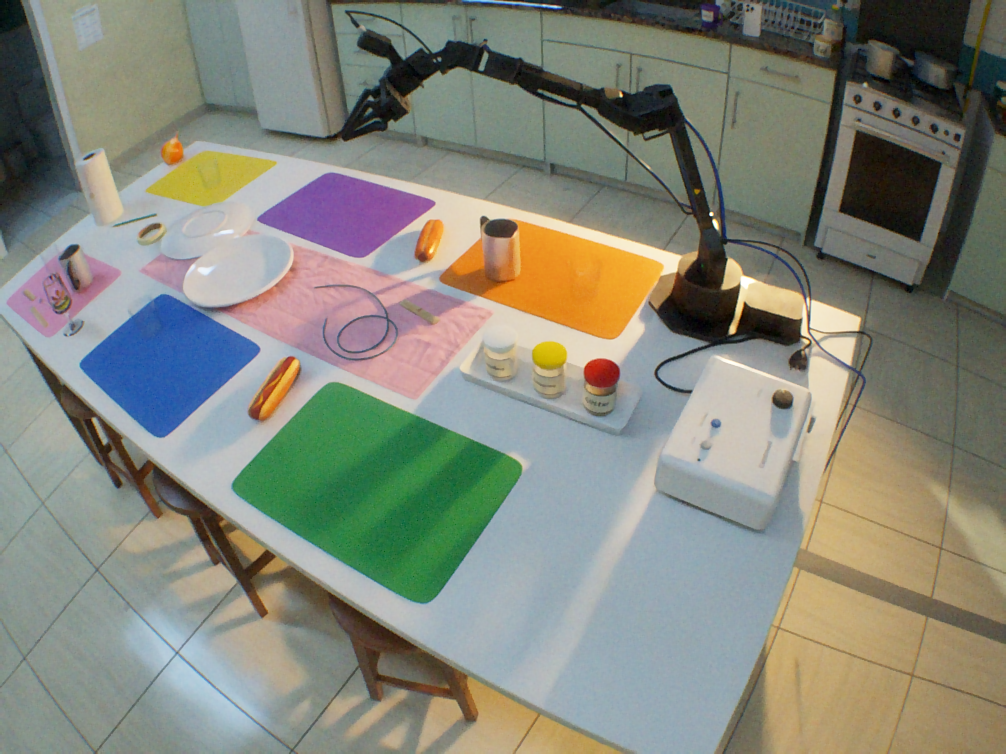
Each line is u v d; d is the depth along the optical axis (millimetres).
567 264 1359
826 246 2540
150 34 3629
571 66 2735
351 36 3231
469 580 869
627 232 2828
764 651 1493
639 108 951
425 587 863
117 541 1805
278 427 1082
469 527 928
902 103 1940
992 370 2117
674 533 901
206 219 1574
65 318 1360
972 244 2161
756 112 2417
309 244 1478
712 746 676
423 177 3284
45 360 1256
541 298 1283
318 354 1205
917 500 1755
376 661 1396
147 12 3505
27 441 2120
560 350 1057
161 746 1331
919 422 1973
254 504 969
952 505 1719
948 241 2554
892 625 1478
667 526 911
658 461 899
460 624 823
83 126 3485
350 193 1634
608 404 1037
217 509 971
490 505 953
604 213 2947
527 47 2779
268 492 985
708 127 2585
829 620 1526
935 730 1221
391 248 1440
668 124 940
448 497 967
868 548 1664
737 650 765
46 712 1343
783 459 866
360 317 1269
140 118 3900
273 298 1338
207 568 1746
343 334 1241
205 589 1696
